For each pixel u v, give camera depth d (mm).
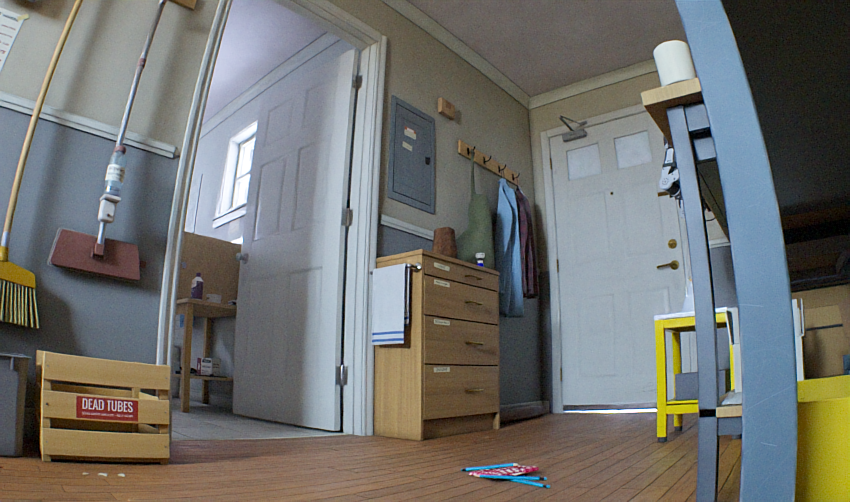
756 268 198
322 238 2480
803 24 263
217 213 3701
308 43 3194
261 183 2938
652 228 3157
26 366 909
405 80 2774
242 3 2720
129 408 1070
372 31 2587
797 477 239
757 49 301
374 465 1413
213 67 1801
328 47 3141
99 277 1379
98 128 1405
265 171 2933
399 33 2796
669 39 3013
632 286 3178
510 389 3143
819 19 253
